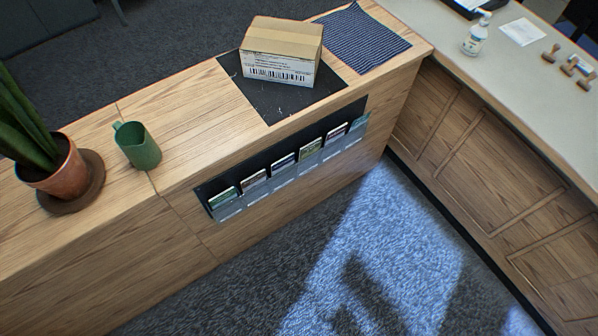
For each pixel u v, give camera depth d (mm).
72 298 1037
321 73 1087
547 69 1157
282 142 1093
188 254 1341
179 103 1007
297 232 1790
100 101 2249
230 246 1563
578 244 1115
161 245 1141
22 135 618
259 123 973
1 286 721
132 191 846
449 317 1567
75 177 774
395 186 1952
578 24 1952
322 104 1018
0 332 911
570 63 1120
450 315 1572
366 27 1226
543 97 1074
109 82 2348
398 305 1599
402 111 1697
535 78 1124
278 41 988
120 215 821
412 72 1299
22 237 765
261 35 1001
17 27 2351
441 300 1612
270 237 1772
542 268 1336
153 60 2475
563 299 1293
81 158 802
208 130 955
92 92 2294
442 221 1840
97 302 1173
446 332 1529
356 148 1573
